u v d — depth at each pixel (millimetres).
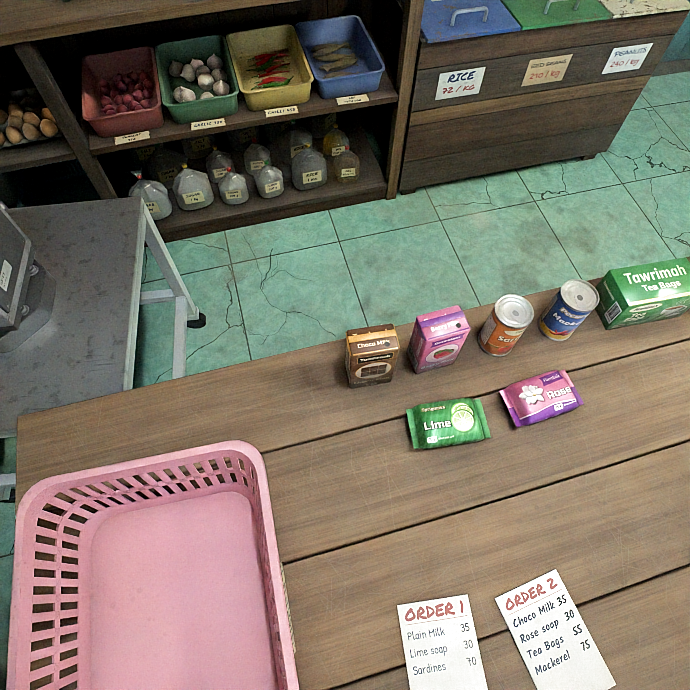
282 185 1755
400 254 1773
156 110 1350
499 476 637
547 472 640
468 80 1493
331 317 1646
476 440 639
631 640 551
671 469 644
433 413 644
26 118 1348
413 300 1683
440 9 1399
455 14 1332
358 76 1427
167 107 1363
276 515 610
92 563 577
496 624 558
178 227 1718
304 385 692
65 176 1797
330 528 604
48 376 905
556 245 1805
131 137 1386
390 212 1864
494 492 627
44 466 632
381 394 687
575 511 617
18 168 1350
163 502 606
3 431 862
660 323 748
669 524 611
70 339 941
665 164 2017
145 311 1646
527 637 550
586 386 698
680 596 573
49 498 525
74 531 596
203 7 1116
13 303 878
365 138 1933
